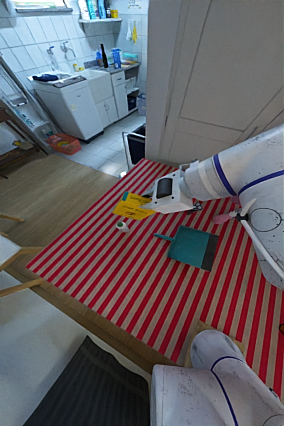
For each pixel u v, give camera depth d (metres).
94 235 0.722
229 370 0.356
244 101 0.574
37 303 0.987
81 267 0.635
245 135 0.689
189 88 0.616
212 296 0.576
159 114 0.805
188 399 0.274
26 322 0.804
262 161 0.133
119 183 0.931
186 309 0.550
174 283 0.601
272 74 0.475
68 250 0.677
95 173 1.958
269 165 0.126
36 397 0.523
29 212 1.587
